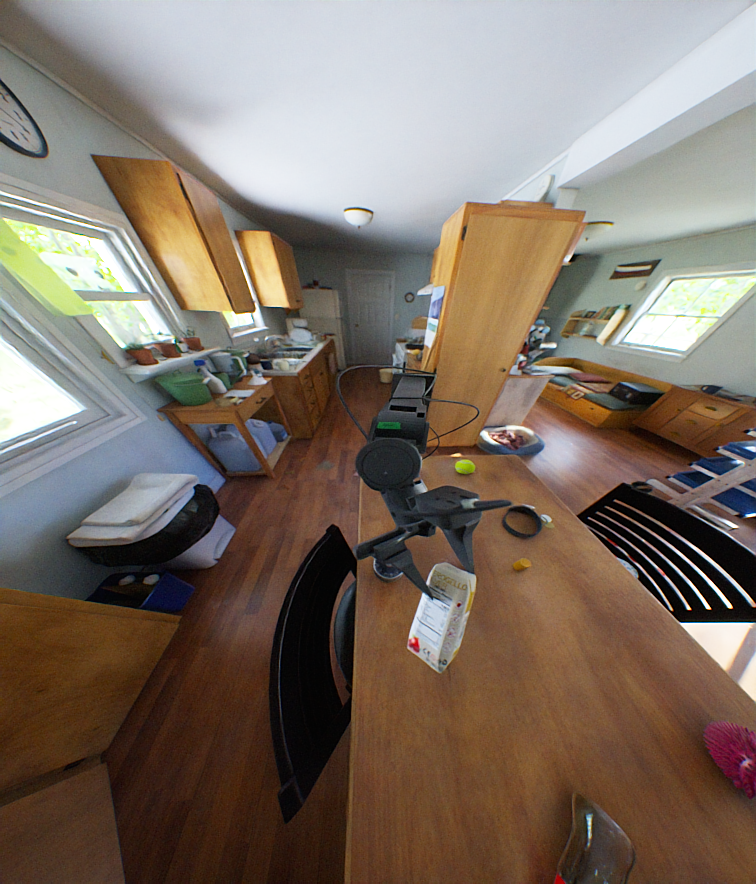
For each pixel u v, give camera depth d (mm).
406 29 692
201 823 639
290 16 671
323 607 560
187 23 698
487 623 429
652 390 2584
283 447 2079
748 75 622
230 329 1950
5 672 503
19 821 484
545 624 431
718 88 669
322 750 326
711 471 1463
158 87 919
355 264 3899
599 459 2253
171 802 664
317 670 454
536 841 255
